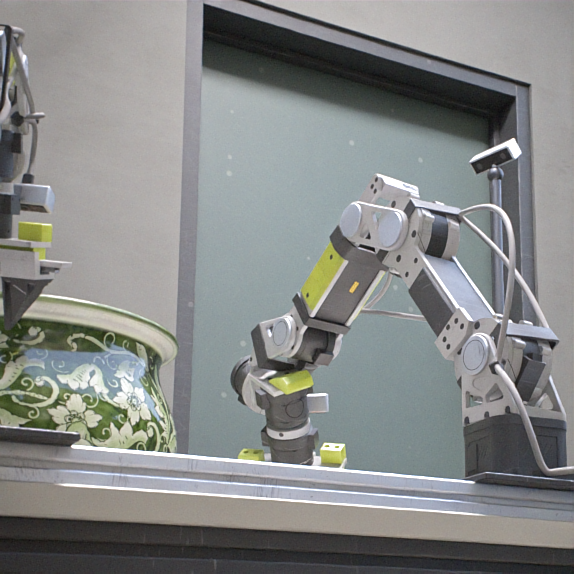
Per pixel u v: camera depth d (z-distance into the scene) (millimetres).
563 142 2967
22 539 836
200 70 2494
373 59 2756
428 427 2717
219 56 2654
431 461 2701
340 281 1448
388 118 2856
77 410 1417
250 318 2547
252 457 1561
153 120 2402
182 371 2322
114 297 2275
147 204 2354
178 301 2351
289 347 1485
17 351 1425
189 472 909
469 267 2881
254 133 2655
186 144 2439
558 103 2987
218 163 2592
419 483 1007
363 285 1468
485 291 2890
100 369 1468
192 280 2377
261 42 2683
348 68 2790
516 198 2878
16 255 1315
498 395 1194
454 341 1228
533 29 2998
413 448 2684
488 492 1042
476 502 1034
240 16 2583
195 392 2444
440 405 2748
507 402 1150
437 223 1337
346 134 2782
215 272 2529
